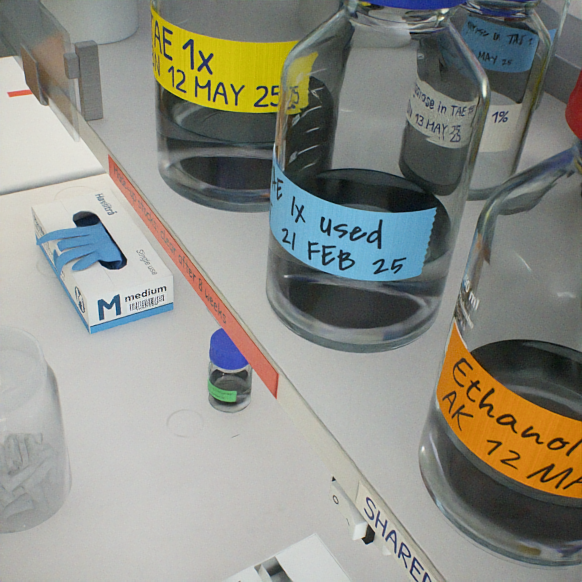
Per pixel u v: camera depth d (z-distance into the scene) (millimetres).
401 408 354
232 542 907
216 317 415
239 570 881
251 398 1075
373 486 321
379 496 318
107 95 557
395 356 379
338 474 341
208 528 918
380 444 338
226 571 879
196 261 423
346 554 906
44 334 1138
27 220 1341
